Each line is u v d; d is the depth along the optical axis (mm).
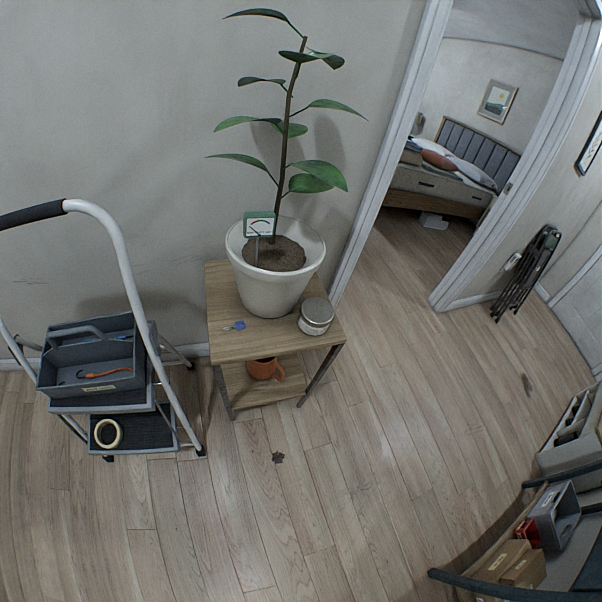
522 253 1324
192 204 534
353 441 918
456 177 2078
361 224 719
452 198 2263
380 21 288
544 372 1317
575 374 1348
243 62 325
